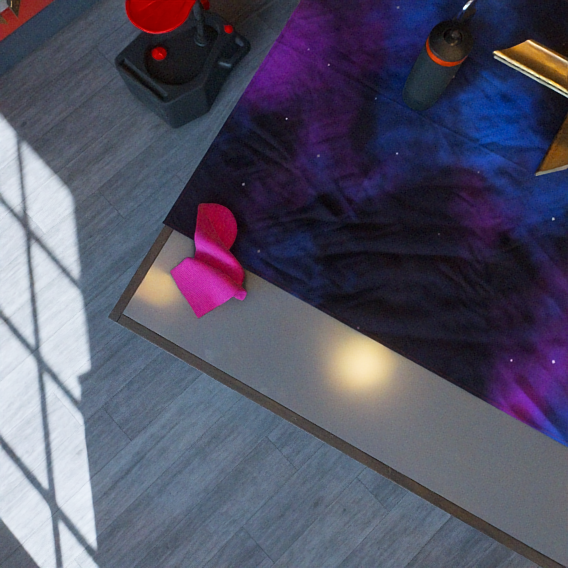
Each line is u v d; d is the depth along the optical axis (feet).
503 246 2.173
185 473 4.636
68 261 4.981
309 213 2.180
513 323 2.111
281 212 2.178
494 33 2.366
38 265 4.966
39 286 4.928
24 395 4.732
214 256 2.091
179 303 2.100
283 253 2.144
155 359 4.823
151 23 4.070
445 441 2.021
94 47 5.425
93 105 5.299
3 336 4.829
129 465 4.638
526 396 2.056
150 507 4.574
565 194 2.224
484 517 1.971
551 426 2.036
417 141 2.255
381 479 4.667
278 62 2.312
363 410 2.036
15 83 5.325
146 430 4.699
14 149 5.187
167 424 4.713
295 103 2.276
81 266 4.975
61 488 4.587
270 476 4.649
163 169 5.184
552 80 2.256
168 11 4.106
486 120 2.282
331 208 2.187
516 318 2.115
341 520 4.592
